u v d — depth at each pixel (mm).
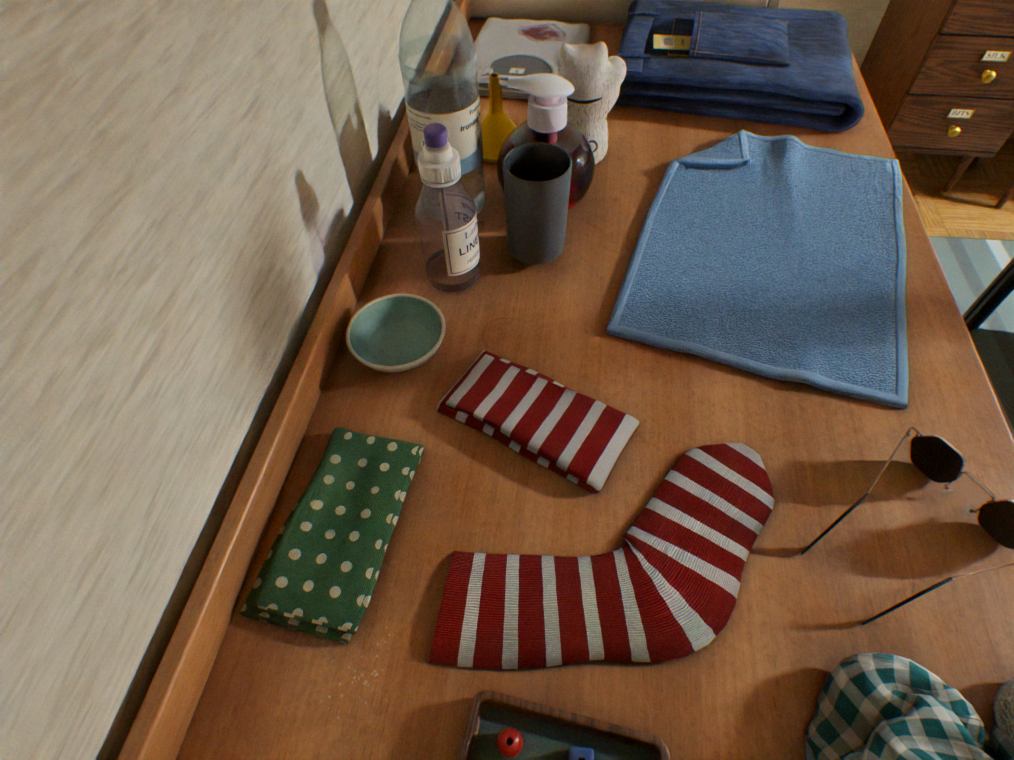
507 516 504
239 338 486
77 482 337
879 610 453
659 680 427
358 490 505
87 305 331
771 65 846
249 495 470
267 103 493
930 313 630
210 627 429
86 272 328
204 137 417
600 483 508
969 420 551
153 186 373
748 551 475
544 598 456
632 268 670
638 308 634
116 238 347
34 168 291
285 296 556
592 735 403
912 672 399
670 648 430
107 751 381
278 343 552
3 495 292
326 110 602
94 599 358
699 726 410
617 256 691
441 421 561
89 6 313
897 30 1927
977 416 553
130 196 355
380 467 514
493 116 780
